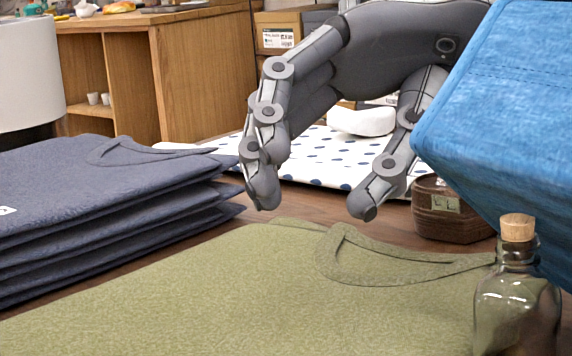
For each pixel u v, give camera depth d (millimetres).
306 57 403
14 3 4187
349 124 873
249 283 503
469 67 343
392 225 616
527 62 315
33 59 1330
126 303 478
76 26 3194
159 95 2934
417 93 433
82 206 547
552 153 278
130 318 462
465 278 483
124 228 566
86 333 440
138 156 716
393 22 418
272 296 485
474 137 314
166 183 596
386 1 422
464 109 328
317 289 491
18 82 1315
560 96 291
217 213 644
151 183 590
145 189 582
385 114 894
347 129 874
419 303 454
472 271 493
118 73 3211
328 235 581
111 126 3789
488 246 553
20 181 653
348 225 597
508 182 301
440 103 342
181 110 3001
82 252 545
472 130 317
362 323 436
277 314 460
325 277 510
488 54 336
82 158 720
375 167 404
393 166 401
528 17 330
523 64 316
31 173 674
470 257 513
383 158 407
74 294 492
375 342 409
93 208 548
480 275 482
